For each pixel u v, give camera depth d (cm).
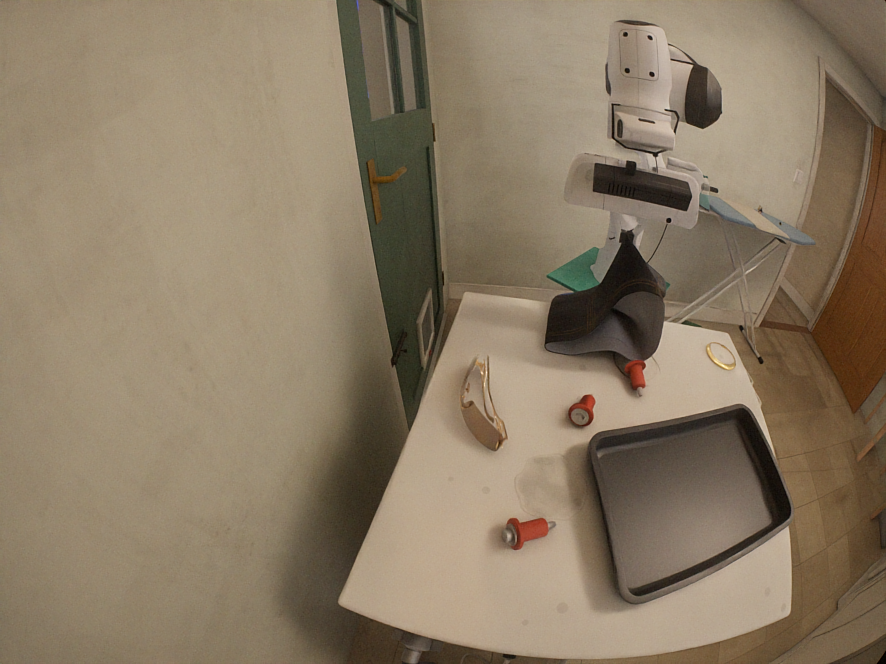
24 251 9.3
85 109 10.9
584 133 125.3
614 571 22.6
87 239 14.9
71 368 14.3
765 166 93.5
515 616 21.9
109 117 13.5
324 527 57.4
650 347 42.1
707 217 128.5
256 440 38.6
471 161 149.4
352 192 61.8
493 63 114.0
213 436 30.7
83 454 14.4
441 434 39.8
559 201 151.8
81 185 13.2
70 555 9.8
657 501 27.6
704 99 23.8
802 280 156.3
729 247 118.6
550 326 50.3
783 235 82.1
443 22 104.1
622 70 25.1
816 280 135.4
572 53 100.9
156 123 18.5
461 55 114.3
